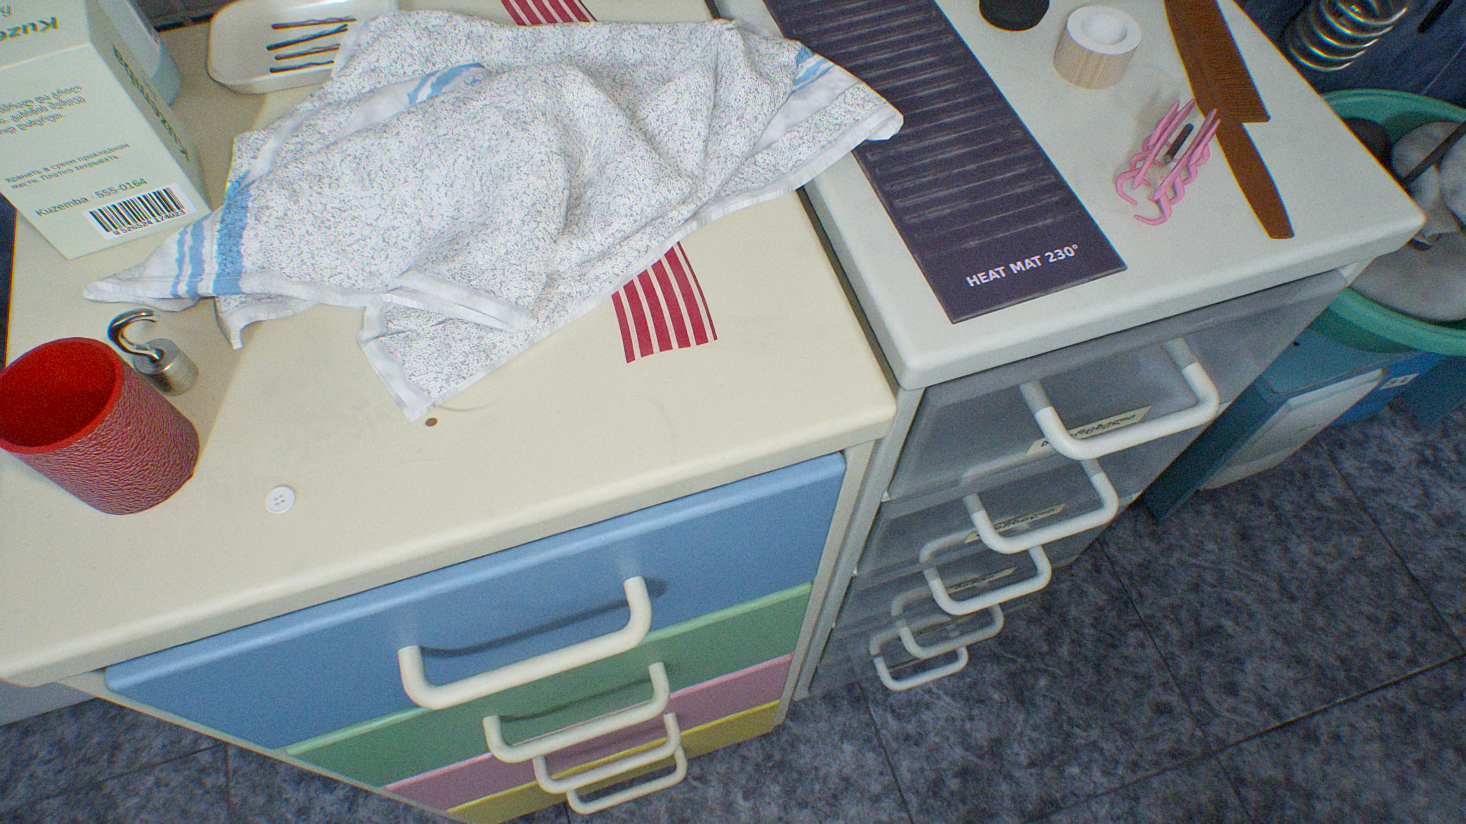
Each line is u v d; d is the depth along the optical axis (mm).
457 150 437
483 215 428
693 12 559
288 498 401
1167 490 1274
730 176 473
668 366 436
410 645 479
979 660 1222
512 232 419
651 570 497
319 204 443
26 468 409
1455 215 886
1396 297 895
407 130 446
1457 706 1192
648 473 409
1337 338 978
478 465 410
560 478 407
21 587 382
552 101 444
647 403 426
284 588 385
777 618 670
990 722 1183
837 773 1153
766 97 476
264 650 424
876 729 1180
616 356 439
